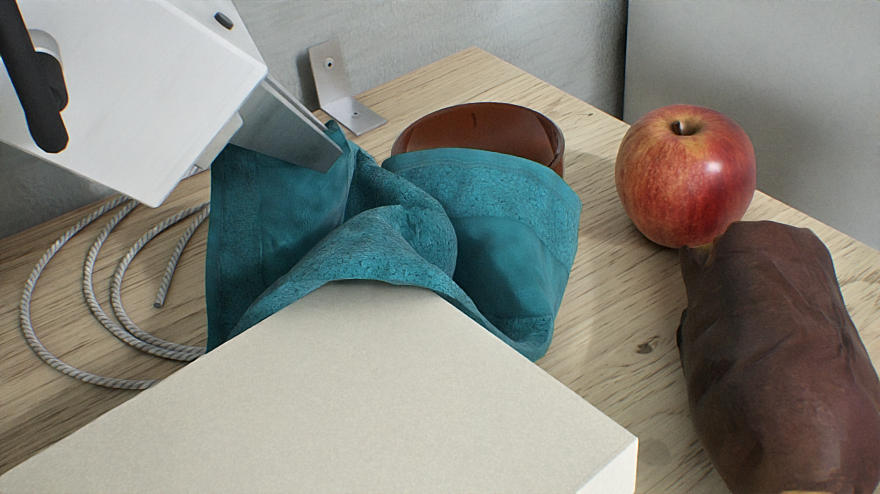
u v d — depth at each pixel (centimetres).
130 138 25.7
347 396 27.4
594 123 55.1
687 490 33.7
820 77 61.1
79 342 43.4
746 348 31.9
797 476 28.3
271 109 31.6
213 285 39.7
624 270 43.9
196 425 27.1
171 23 24.0
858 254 43.3
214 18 26.0
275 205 36.4
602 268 44.2
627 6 76.0
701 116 42.3
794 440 28.6
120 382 40.4
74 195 54.2
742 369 31.3
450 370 27.9
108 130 25.2
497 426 26.0
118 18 23.3
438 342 28.9
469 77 61.4
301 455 25.8
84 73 23.9
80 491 25.6
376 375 28.0
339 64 58.8
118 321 44.4
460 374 27.7
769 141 67.3
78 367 42.1
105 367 41.9
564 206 37.4
